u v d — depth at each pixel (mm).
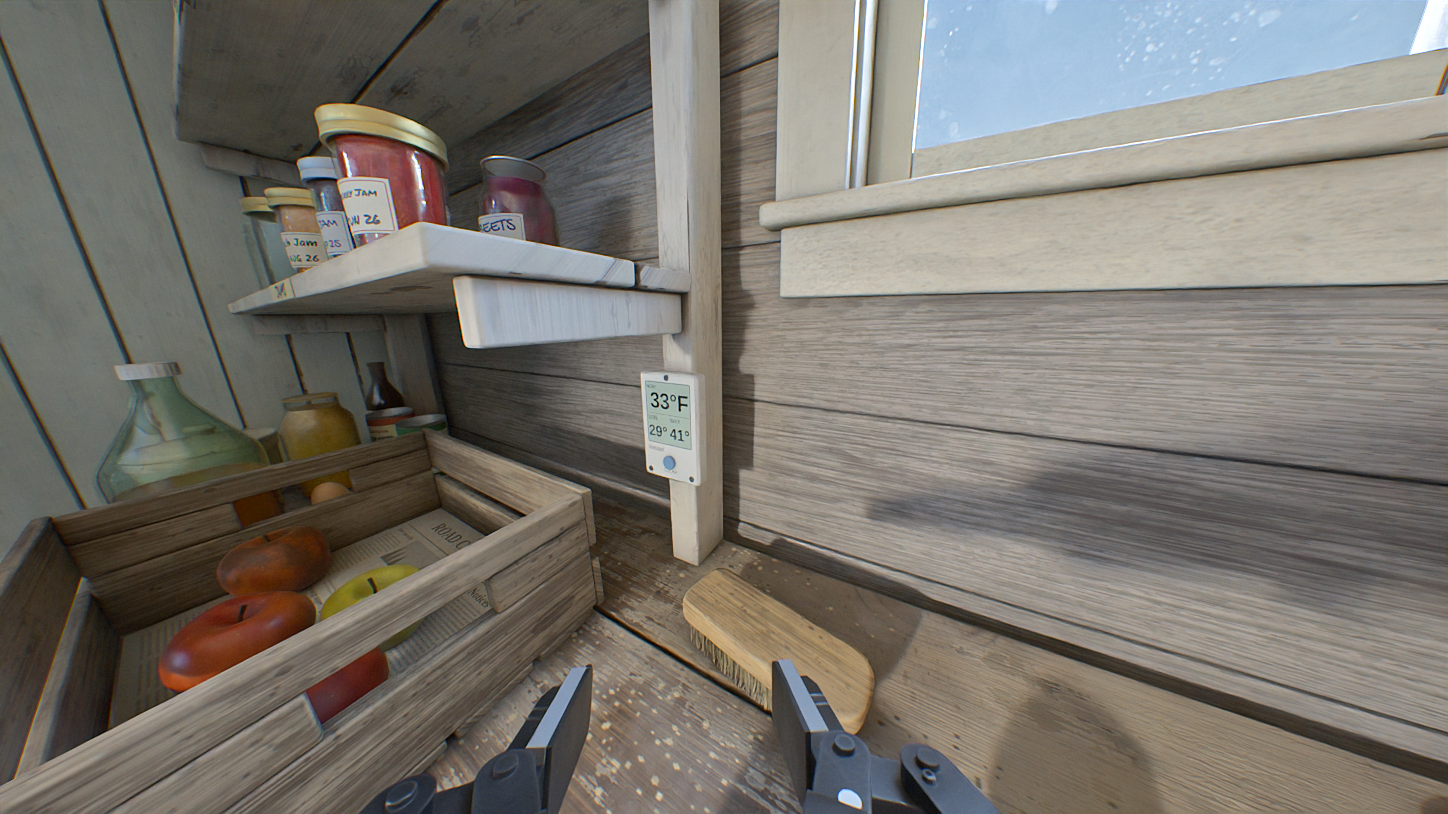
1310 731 228
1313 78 208
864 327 329
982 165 307
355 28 320
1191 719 222
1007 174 231
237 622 240
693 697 250
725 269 390
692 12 268
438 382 861
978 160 307
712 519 404
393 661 265
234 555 299
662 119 288
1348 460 197
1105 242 223
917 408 320
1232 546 231
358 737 174
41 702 185
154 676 246
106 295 477
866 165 350
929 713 235
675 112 280
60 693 190
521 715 237
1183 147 188
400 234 144
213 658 215
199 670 211
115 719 217
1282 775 190
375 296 276
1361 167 166
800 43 286
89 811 109
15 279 420
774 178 340
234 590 294
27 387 434
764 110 330
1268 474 215
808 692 106
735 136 350
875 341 326
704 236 322
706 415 364
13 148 408
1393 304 177
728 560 399
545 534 267
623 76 402
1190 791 187
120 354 491
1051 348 261
